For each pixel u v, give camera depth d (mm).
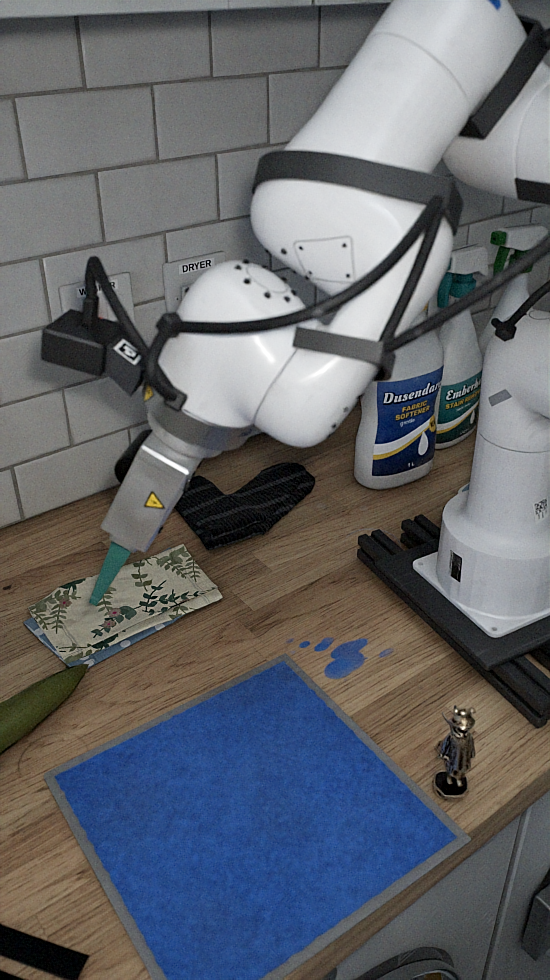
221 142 932
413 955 871
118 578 879
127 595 856
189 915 571
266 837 622
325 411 480
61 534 965
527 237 1095
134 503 542
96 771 674
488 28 467
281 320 424
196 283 483
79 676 747
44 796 658
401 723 718
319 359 469
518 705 724
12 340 881
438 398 1080
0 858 612
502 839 860
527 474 712
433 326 441
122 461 553
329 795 653
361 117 466
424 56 463
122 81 834
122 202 890
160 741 701
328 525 975
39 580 892
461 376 1075
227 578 892
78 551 936
